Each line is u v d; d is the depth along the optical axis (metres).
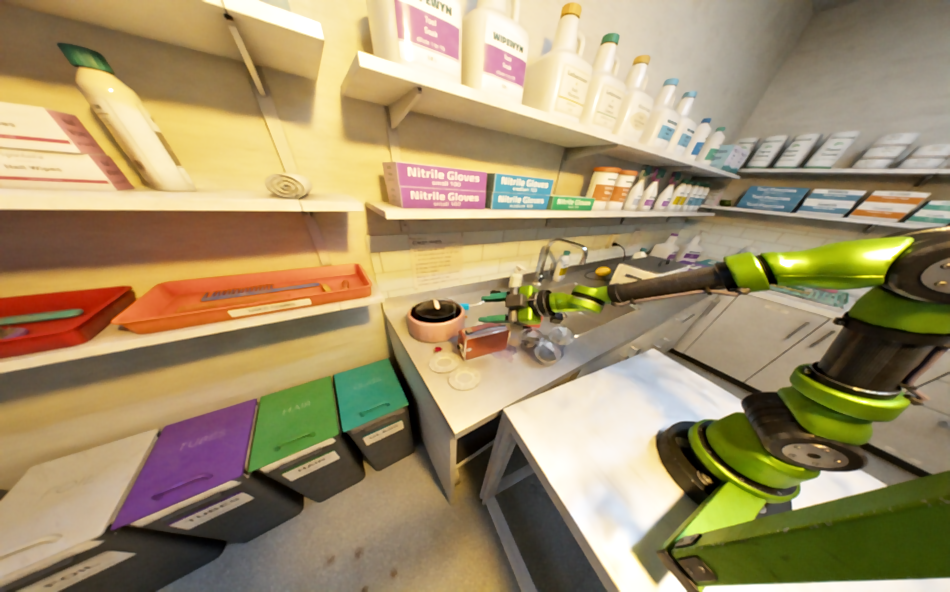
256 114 0.481
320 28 0.328
